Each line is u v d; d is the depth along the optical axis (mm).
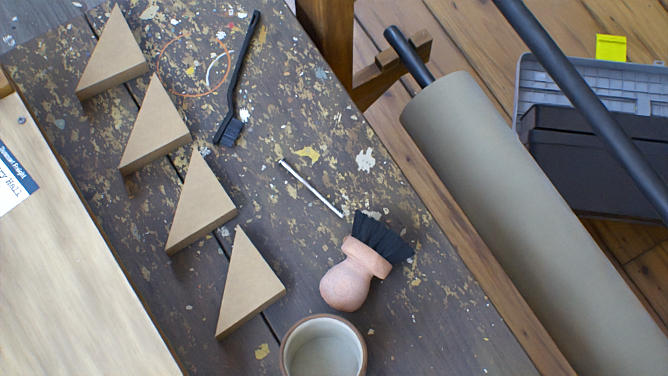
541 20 2128
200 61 1110
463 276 1015
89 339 876
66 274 898
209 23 1128
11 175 933
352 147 1069
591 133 1793
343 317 1001
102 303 887
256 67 1106
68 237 911
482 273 1925
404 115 1363
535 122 1792
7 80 950
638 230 1953
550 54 982
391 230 958
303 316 1002
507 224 1271
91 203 1050
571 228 1262
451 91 1327
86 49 1118
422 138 1346
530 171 1293
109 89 1099
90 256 904
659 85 2060
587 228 1956
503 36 2116
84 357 870
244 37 1121
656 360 1193
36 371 866
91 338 876
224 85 1099
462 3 2147
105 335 877
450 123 1315
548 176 1774
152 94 1068
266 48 1115
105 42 1092
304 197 1049
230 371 982
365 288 973
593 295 1222
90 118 1086
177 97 1094
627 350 1198
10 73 1108
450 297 1007
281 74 1103
